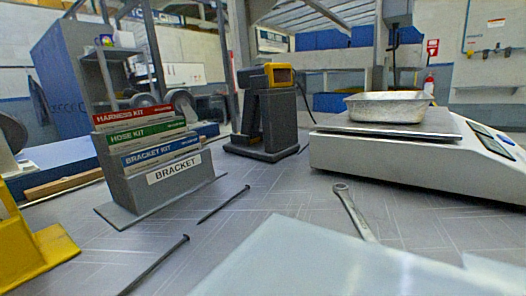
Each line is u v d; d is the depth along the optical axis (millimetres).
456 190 246
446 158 244
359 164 312
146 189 274
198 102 5487
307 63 1049
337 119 380
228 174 393
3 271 172
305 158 443
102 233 246
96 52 1705
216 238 227
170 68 4890
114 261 202
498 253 174
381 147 286
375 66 831
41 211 305
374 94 445
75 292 170
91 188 375
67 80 2122
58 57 2080
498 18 2952
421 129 272
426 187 266
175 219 266
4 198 187
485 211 228
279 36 3865
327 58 988
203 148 357
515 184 212
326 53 984
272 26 1445
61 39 1872
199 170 345
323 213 256
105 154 270
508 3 2861
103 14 2374
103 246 224
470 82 3354
